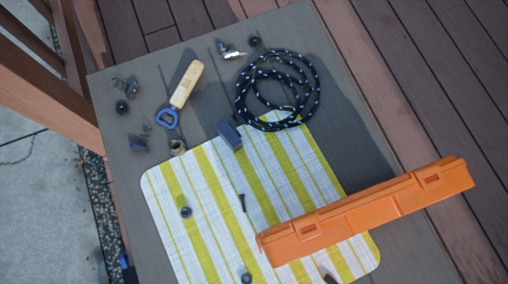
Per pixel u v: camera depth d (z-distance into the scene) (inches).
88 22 54.25
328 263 21.62
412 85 48.74
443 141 46.07
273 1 54.06
